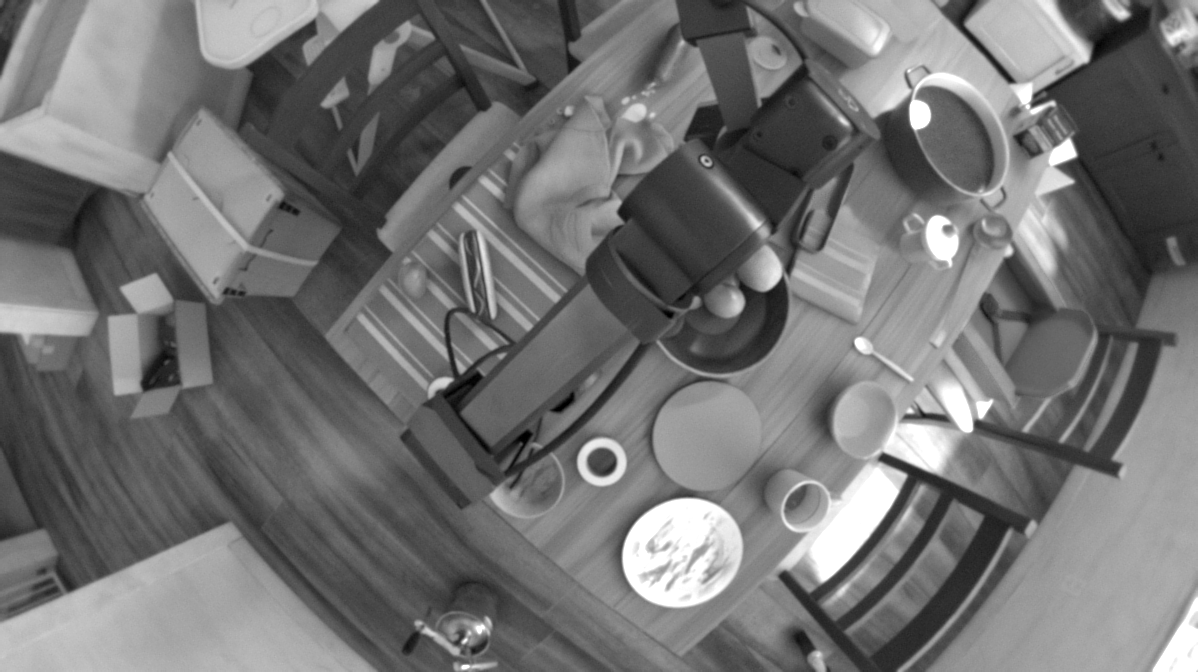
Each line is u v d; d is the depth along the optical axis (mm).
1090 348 761
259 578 1412
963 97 729
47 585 1376
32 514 1498
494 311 767
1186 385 1087
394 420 1531
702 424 774
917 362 787
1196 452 904
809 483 746
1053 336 879
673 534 771
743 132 286
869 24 737
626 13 1103
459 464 342
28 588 1268
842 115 206
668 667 1488
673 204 212
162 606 971
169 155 1122
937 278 794
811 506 732
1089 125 1349
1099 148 1373
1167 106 923
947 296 793
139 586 938
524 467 304
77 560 1494
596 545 776
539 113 809
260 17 810
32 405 1532
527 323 790
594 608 1500
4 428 1525
